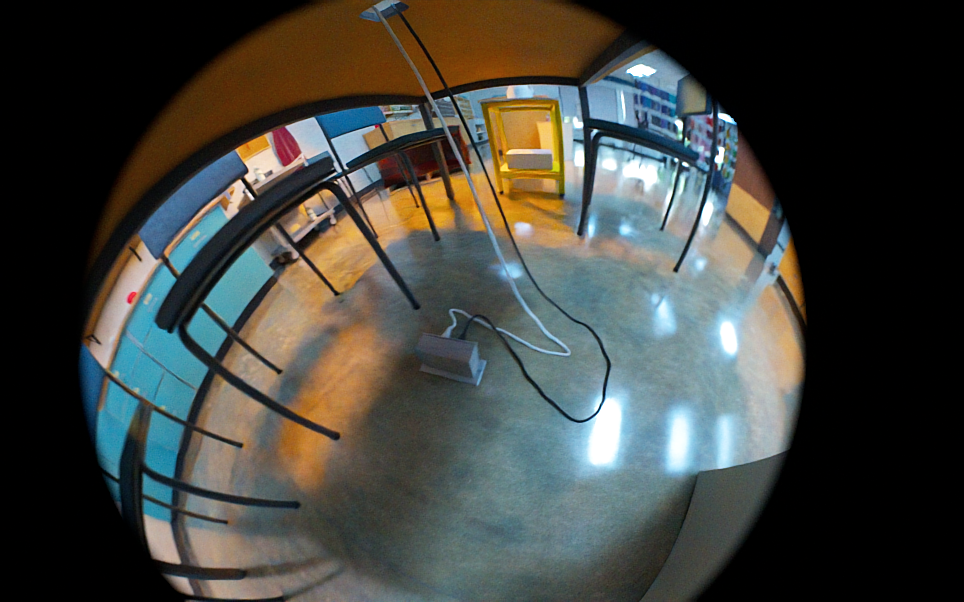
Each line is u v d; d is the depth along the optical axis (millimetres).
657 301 385
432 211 1071
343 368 556
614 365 352
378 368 522
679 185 932
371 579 215
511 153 831
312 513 324
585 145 524
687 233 479
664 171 1372
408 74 276
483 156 2227
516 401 384
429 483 334
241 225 171
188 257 548
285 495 359
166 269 408
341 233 1381
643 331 362
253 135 173
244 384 240
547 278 542
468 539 253
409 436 400
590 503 226
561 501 249
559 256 584
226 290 888
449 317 555
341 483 364
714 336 244
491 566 209
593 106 2470
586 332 416
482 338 489
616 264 501
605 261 521
